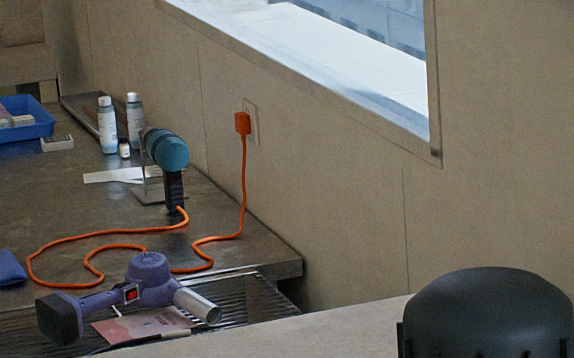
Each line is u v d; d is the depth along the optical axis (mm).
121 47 4434
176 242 3328
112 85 4615
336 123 2916
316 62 3116
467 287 1478
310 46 3673
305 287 3234
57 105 4557
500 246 2346
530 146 2207
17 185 3815
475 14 2305
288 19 3995
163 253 3268
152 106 4204
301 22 3947
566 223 2143
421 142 2546
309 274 3197
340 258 3010
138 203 3607
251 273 3071
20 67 4785
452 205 2486
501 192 2315
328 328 1823
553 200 2168
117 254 3283
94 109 4467
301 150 3125
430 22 2441
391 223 2738
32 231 3469
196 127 3826
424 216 2597
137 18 4209
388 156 2704
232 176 3603
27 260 3266
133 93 4018
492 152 2323
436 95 2466
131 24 4282
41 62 4801
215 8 4111
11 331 2954
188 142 3918
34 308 2976
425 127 2603
